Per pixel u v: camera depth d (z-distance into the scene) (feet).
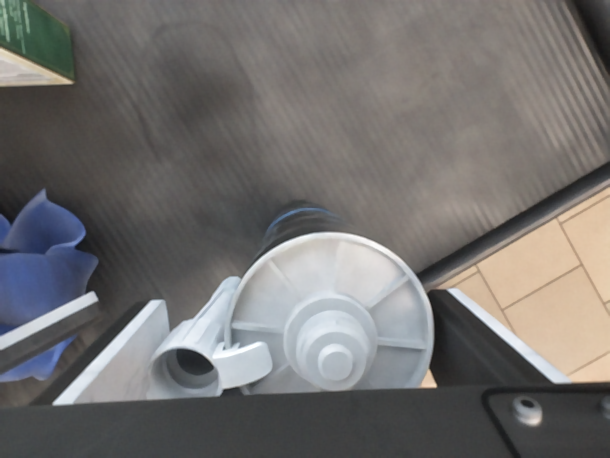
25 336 0.374
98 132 0.978
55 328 0.387
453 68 0.981
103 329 1.027
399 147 0.997
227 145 0.987
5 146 0.977
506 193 1.014
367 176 1.002
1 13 0.720
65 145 0.979
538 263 4.255
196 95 0.974
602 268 4.275
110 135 0.979
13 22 0.749
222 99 0.976
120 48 0.960
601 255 4.261
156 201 0.997
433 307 0.340
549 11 0.972
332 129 0.989
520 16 0.972
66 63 0.919
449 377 0.310
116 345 0.276
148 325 0.322
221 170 0.993
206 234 1.008
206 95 0.975
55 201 0.992
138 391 0.298
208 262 1.015
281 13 0.960
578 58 0.985
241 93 0.976
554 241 4.235
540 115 0.996
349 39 0.969
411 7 0.965
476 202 1.015
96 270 1.011
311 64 0.973
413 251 1.024
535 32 0.976
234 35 0.962
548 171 1.011
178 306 1.025
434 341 0.341
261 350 0.314
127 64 0.964
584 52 0.984
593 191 0.958
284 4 0.958
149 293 1.020
